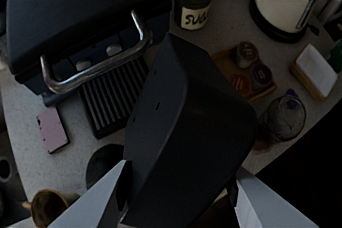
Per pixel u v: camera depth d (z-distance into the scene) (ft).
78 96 1.564
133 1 0.608
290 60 1.680
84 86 1.472
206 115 0.288
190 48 0.541
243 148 0.308
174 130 0.284
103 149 1.153
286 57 1.687
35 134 1.471
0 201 1.742
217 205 4.099
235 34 1.739
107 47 0.740
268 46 1.713
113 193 0.316
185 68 0.341
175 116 0.283
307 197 4.081
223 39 1.720
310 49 1.564
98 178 1.041
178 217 0.361
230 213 4.044
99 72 0.578
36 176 1.378
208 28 1.750
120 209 0.334
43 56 0.573
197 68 0.390
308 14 1.448
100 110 1.430
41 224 1.047
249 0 1.871
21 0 0.624
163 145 0.293
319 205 4.003
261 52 1.692
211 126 0.290
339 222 3.817
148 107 0.465
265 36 1.744
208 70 0.426
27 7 0.610
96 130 1.390
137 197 0.330
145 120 0.448
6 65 1.629
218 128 0.293
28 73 0.605
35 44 0.560
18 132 1.472
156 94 0.436
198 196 0.338
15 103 1.543
